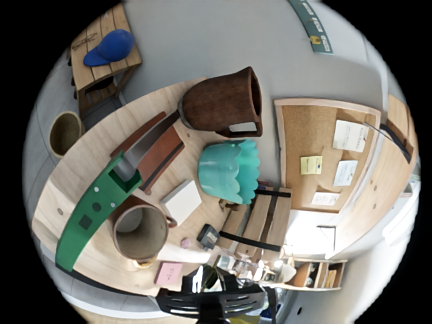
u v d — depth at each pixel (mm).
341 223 498
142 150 139
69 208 81
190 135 309
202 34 223
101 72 199
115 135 153
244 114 209
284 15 89
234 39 218
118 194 90
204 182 337
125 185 108
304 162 413
